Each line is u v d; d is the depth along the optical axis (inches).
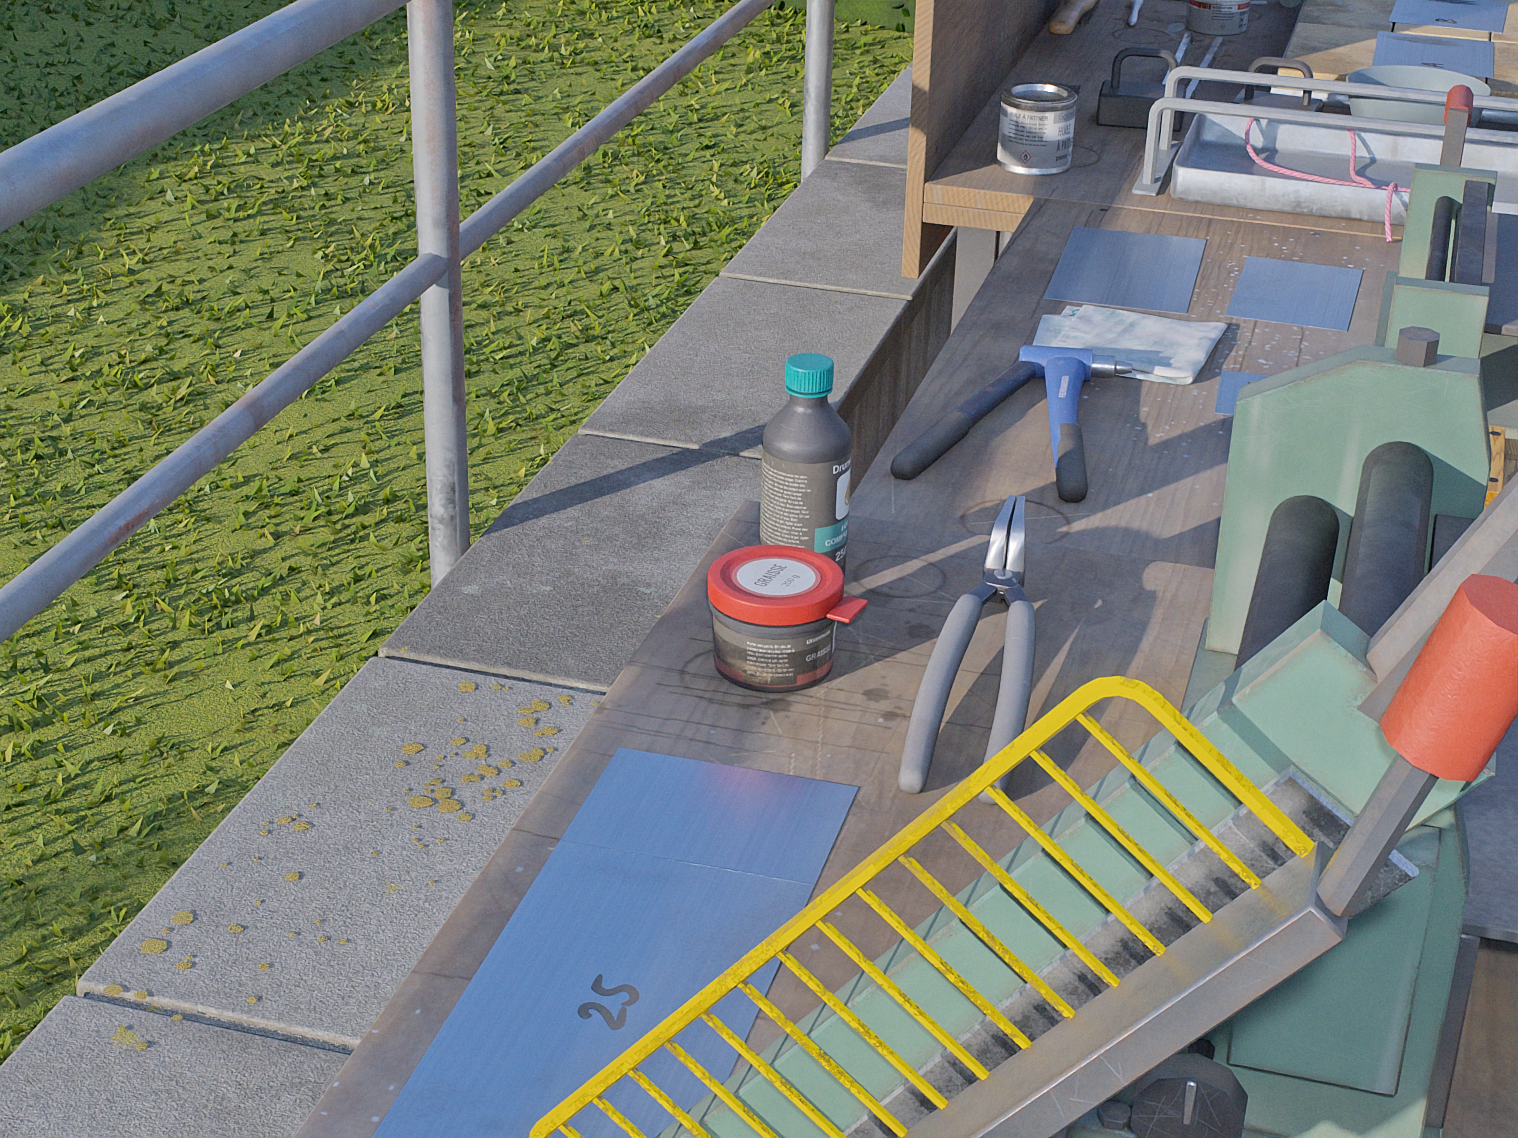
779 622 55.28
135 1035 64.56
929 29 90.66
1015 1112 26.53
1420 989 39.66
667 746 54.18
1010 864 27.96
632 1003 45.75
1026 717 54.57
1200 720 26.20
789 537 60.14
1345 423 53.89
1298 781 25.82
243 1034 64.72
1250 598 56.39
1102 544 65.64
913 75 91.61
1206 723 26.07
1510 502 24.20
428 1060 44.11
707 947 47.42
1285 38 114.43
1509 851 41.99
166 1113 61.79
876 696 56.39
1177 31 115.10
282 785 75.76
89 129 61.81
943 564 62.58
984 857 26.62
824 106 135.66
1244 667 26.34
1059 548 63.58
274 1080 63.05
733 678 56.57
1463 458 53.47
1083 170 95.34
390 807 74.79
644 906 48.60
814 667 56.39
